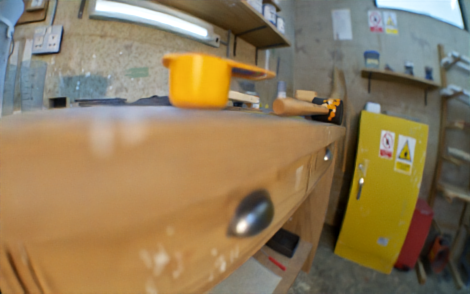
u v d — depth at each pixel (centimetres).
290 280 67.6
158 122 5.6
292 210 36.2
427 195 67.9
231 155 8.9
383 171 79.8
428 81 55.0
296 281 88.7
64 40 29.5
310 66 157.1
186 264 14.0
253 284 65.6
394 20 80.6
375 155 84.4
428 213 51.0
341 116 40.0
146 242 10.7
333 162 82.5
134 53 55.2
